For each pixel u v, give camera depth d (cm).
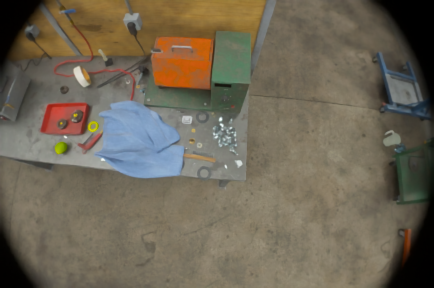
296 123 200.1
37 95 107.0
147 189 180.8
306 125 199.6
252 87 211.2
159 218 173.8
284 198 179.4
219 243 168.5
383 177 184.8
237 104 94.9
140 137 98.6
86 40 102.5
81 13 87.7
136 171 93.5
